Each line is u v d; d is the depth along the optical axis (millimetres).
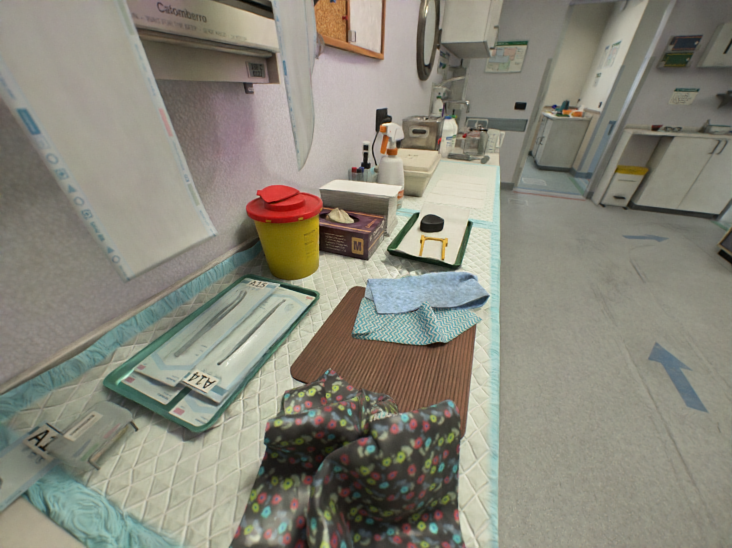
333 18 712
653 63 3039
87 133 192
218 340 424
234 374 383
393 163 874
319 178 835
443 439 261
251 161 577
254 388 381
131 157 219
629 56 3930
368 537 252
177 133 428
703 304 1969
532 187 4340
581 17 5154
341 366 408
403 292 546
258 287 531
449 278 561
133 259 235
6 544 250
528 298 1998
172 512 269
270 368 408
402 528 258
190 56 377
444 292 540
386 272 628
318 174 825
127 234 229
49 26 166
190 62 379
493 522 265
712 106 3036
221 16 342
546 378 1440
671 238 2868
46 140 176
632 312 1886
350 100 907
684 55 2885
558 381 1426
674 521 965
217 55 412
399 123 1437
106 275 382
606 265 2398
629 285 2152
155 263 252
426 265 655
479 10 1707
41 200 309
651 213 3464
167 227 258
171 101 410
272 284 535
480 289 523
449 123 1654
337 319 491
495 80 3615
